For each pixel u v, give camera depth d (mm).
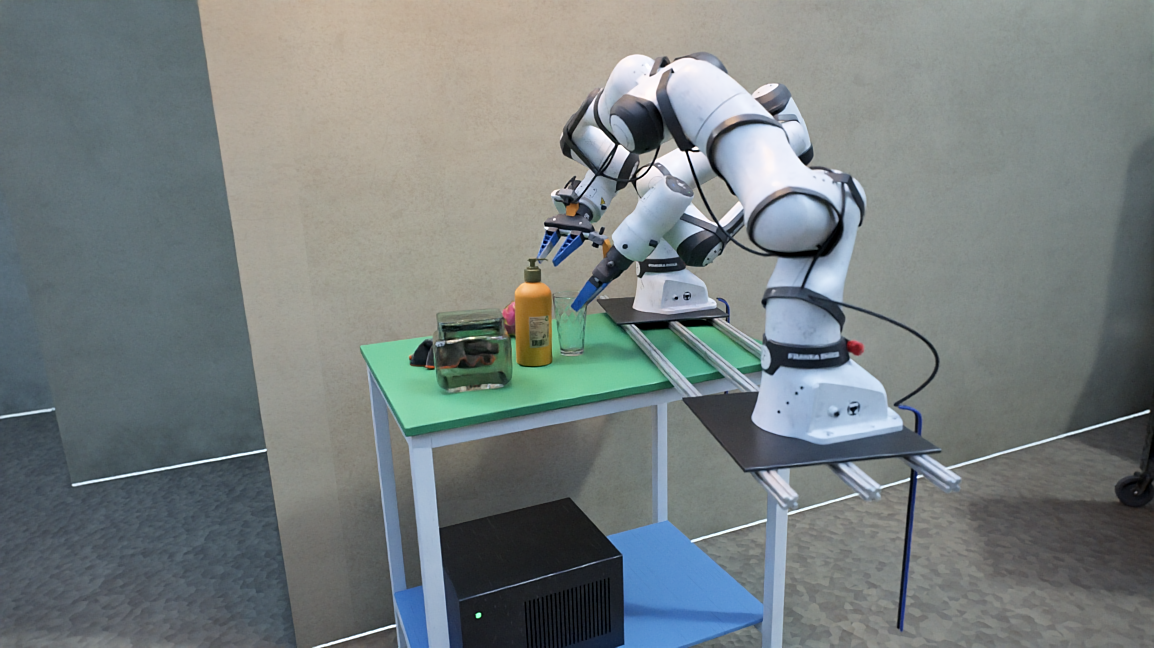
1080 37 2754
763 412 1115
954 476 951
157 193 3034
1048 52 2703
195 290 3171
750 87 2222
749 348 1604
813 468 2689
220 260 3185
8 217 3844
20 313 3959
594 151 1575
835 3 2279
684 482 2459
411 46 1806
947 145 2602
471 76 1880
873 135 2456
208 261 3167
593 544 1666
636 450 2350
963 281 2791
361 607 2084
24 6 2728
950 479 945
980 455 3068
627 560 2019
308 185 1781
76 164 2900
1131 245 3168
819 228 976
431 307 1973
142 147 2977
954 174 2647
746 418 1157
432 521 1312
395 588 1912
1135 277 3231
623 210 2141
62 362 3031
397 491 2050
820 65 2307
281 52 1694
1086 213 2997
